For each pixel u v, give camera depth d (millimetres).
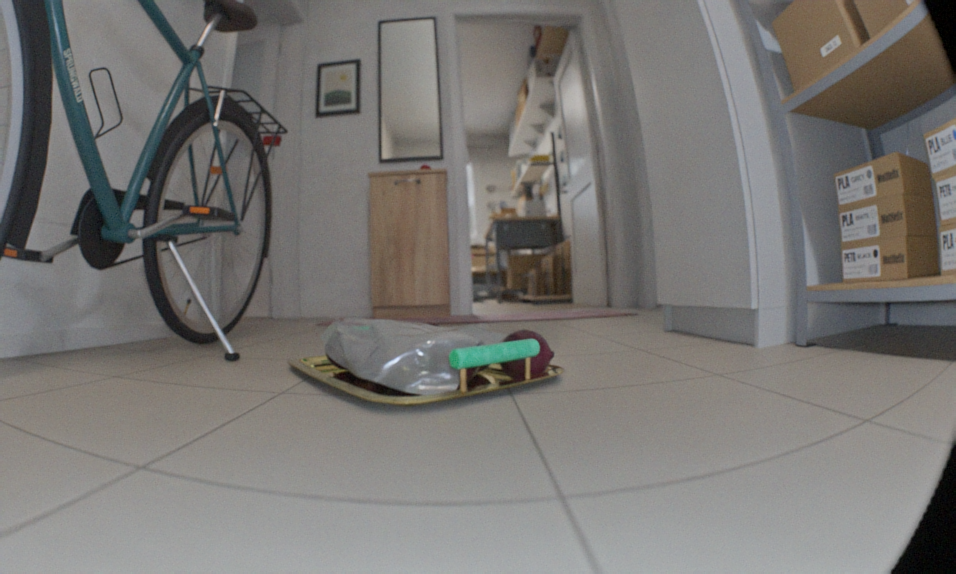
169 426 430
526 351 593
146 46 1234
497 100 5860
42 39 516
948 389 152
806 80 598
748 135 742
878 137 620
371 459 369
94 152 704
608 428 407
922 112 404
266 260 2679
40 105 555
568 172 3578
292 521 249
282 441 412
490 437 418
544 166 4810
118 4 1049
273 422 478
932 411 152
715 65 770
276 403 568
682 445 325
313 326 1997
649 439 356
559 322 1793
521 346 591
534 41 4263
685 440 335
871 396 280
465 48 4472
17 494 200
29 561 133
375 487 308
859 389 316
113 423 413
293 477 323
